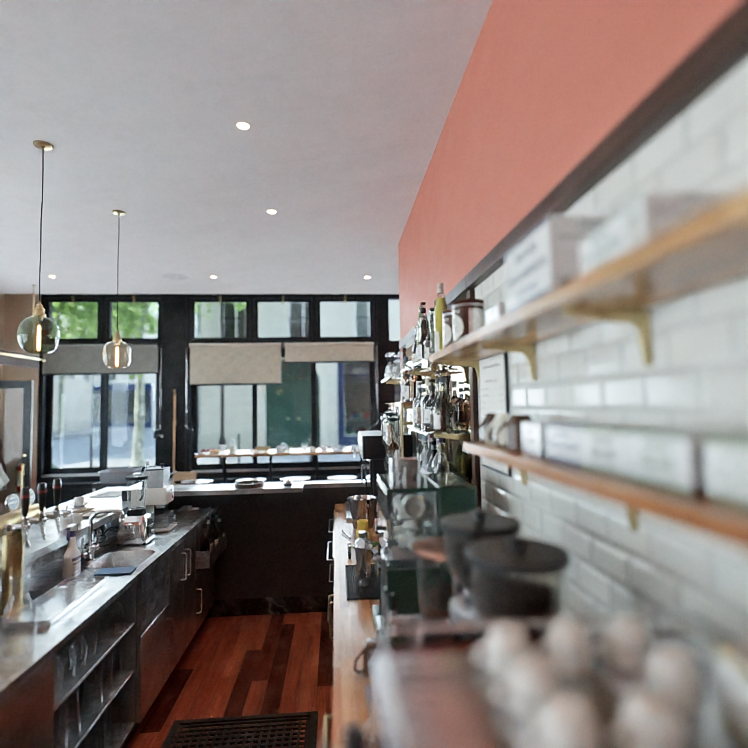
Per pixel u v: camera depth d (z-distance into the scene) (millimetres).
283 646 3598
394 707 536
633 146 961
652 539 952
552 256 930
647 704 512
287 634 3786
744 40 682
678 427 875
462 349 1611
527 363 1560
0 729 1504
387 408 7436
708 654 712
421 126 2733
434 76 2317
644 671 613
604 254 779
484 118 2000
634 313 945
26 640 1825
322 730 2660
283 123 2680
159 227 4187
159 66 2216
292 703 2906
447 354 1767
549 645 693
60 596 2181
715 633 795
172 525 3483
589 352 1178
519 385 1630
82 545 2706
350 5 1897
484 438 1439
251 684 3113
